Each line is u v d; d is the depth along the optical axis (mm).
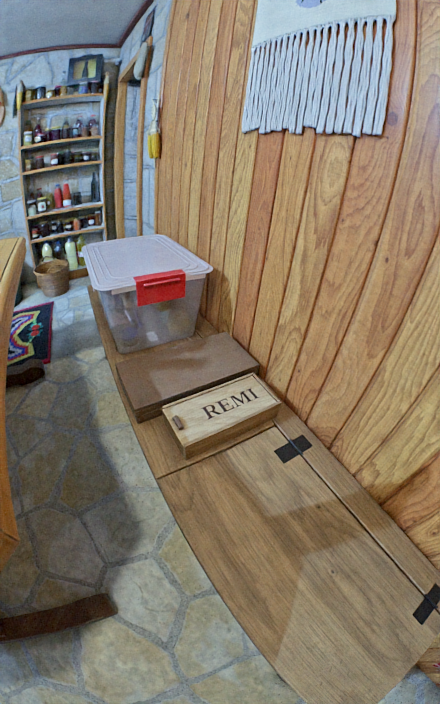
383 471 480
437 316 326
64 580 583
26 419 1046
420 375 375
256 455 586
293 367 664
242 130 526
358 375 493
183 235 998
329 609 325
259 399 647
